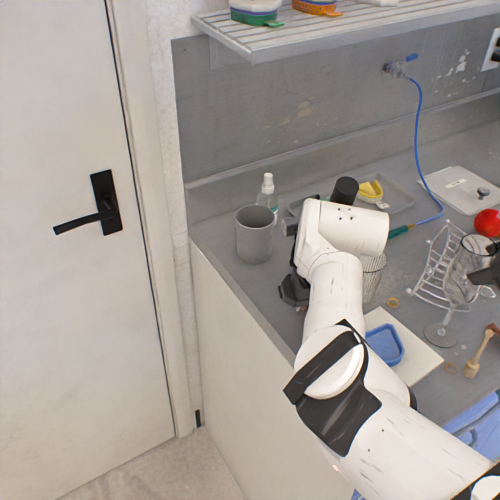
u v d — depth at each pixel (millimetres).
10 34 729
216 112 993
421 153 1367
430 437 394
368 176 1244
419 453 383
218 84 958
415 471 376
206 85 945
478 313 923
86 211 973
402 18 844
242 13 791
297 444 974
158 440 1624
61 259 1008
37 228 938
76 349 1180
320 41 771
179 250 1168
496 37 1320
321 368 468
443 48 1242
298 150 1170
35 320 1063
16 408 1188
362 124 1246
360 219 673
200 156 1035
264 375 1006
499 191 1222
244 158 1103
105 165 937
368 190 1183
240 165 1109
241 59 843
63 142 867
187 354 1427
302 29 790
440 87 1326
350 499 843
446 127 1411
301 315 911
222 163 1078
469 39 1275
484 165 1325
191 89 933
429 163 1327
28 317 1049
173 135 976
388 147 1322
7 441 1239
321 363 470
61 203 934
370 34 817
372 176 1251
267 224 1017
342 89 1139
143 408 1471
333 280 595
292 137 1144
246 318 986
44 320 1077
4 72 754
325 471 896
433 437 394
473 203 1181
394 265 1019
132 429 1505
